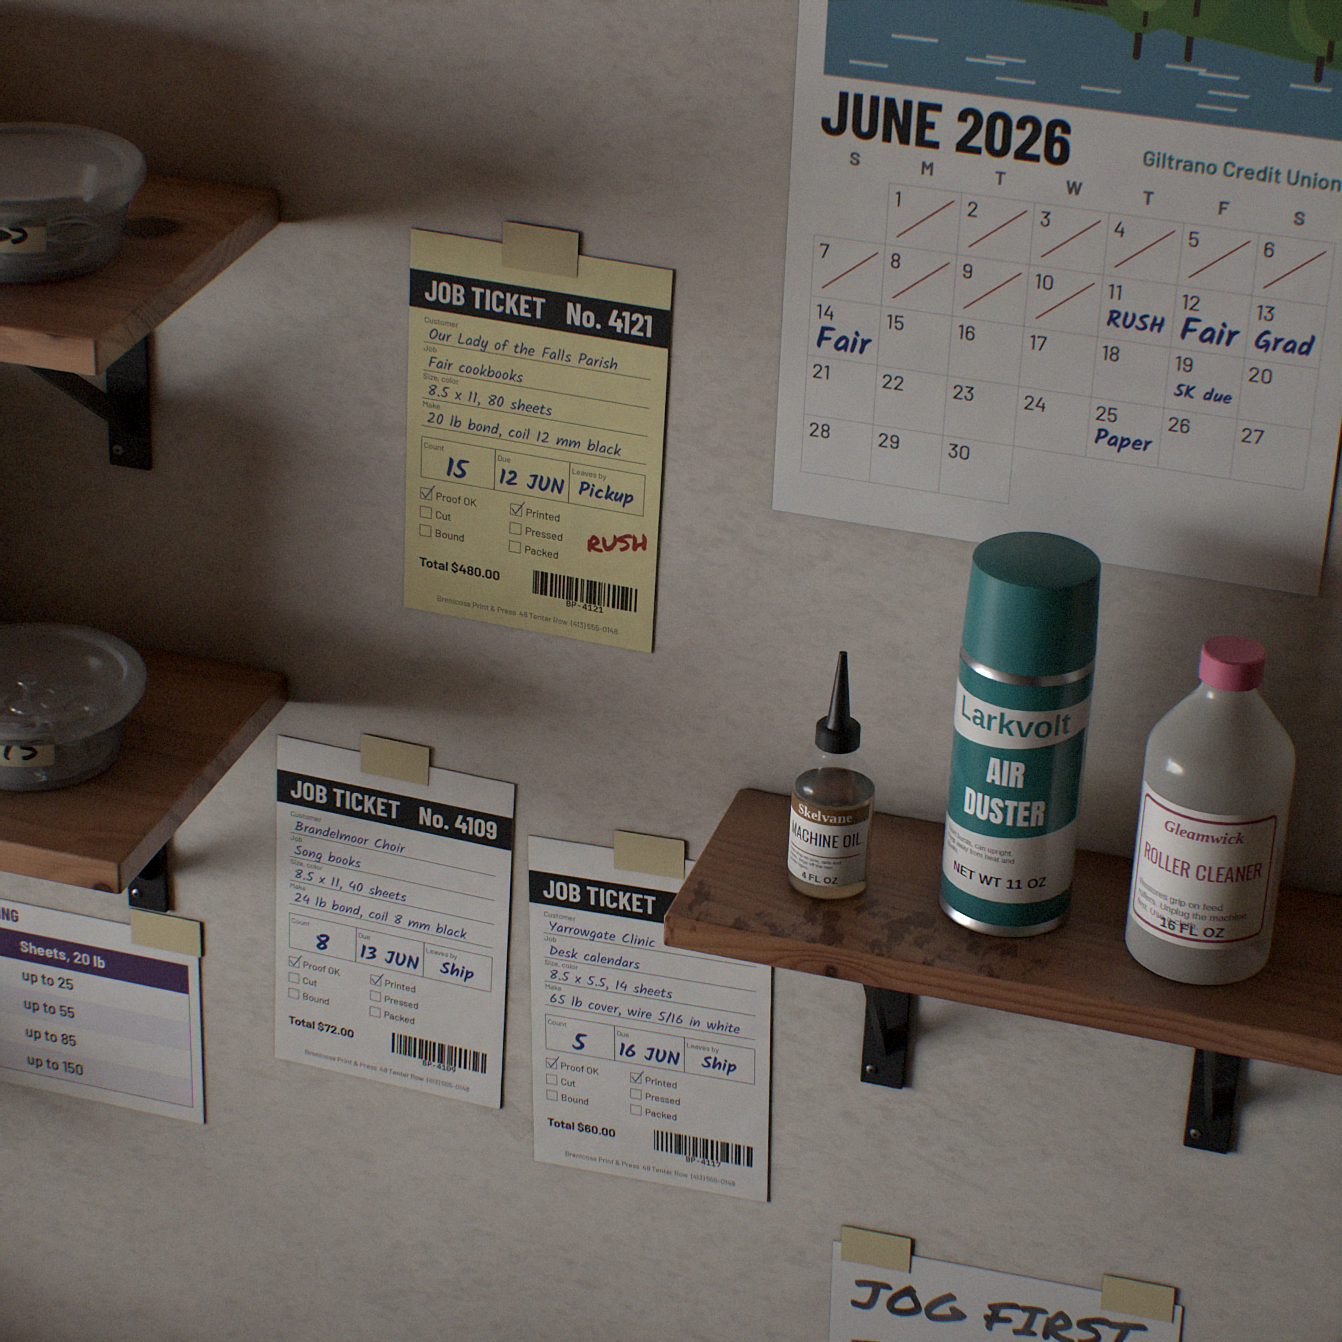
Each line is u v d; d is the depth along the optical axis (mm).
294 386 1839
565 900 1930
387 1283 2092
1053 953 1726
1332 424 1676
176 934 2021
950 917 1751
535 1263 2051
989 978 1706
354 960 1991
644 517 1809
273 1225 2099
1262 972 1717
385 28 1733
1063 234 1674
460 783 1916
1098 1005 1694
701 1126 1970
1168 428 1702
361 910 1974
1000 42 1642
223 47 1764
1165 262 1665
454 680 1890
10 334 1615
